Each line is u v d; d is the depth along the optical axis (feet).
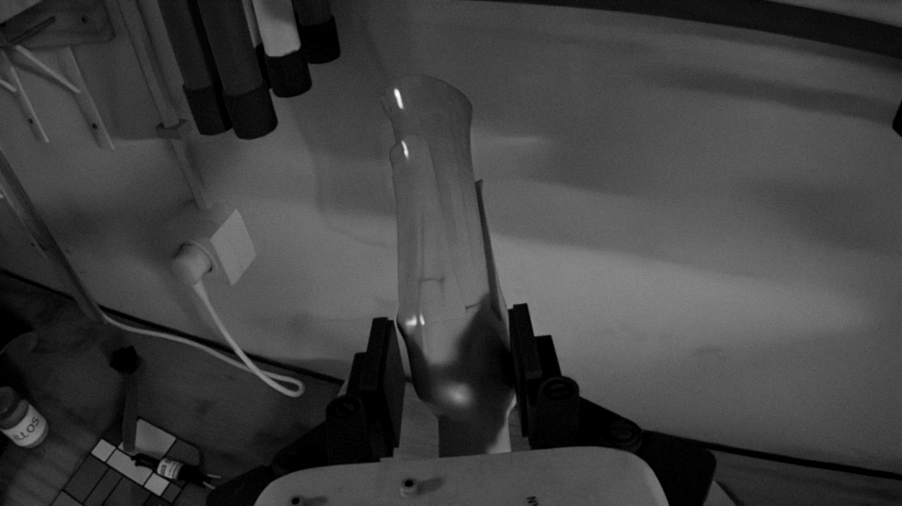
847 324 1.301
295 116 1.438
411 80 0.755
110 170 1.887
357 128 1.399
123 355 2.267
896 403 1.422
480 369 0.623
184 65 0.871
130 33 1.339
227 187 1.729
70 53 1.516
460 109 0.790
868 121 0.953
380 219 1.600
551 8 1.040
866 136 0.974
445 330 0.617
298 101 1.400
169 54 1.422
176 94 1.518
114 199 2.008
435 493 0.395
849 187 1.061
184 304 2.389
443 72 1.215
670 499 0.418
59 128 1.823
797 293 1.295
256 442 2.064
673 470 0.444
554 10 1.041
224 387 2.260
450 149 0.741
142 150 1.745
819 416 1.571
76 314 2.619
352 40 1.227
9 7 1.049
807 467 1.649
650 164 1.203
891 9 0.638
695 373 1.620
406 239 0.686
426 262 0.652
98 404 2.210
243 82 0.870
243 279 2.070
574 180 1.300
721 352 1.524
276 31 0.954
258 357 2.488
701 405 1.715
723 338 1.484
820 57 0.913
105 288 2.597
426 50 1.190
